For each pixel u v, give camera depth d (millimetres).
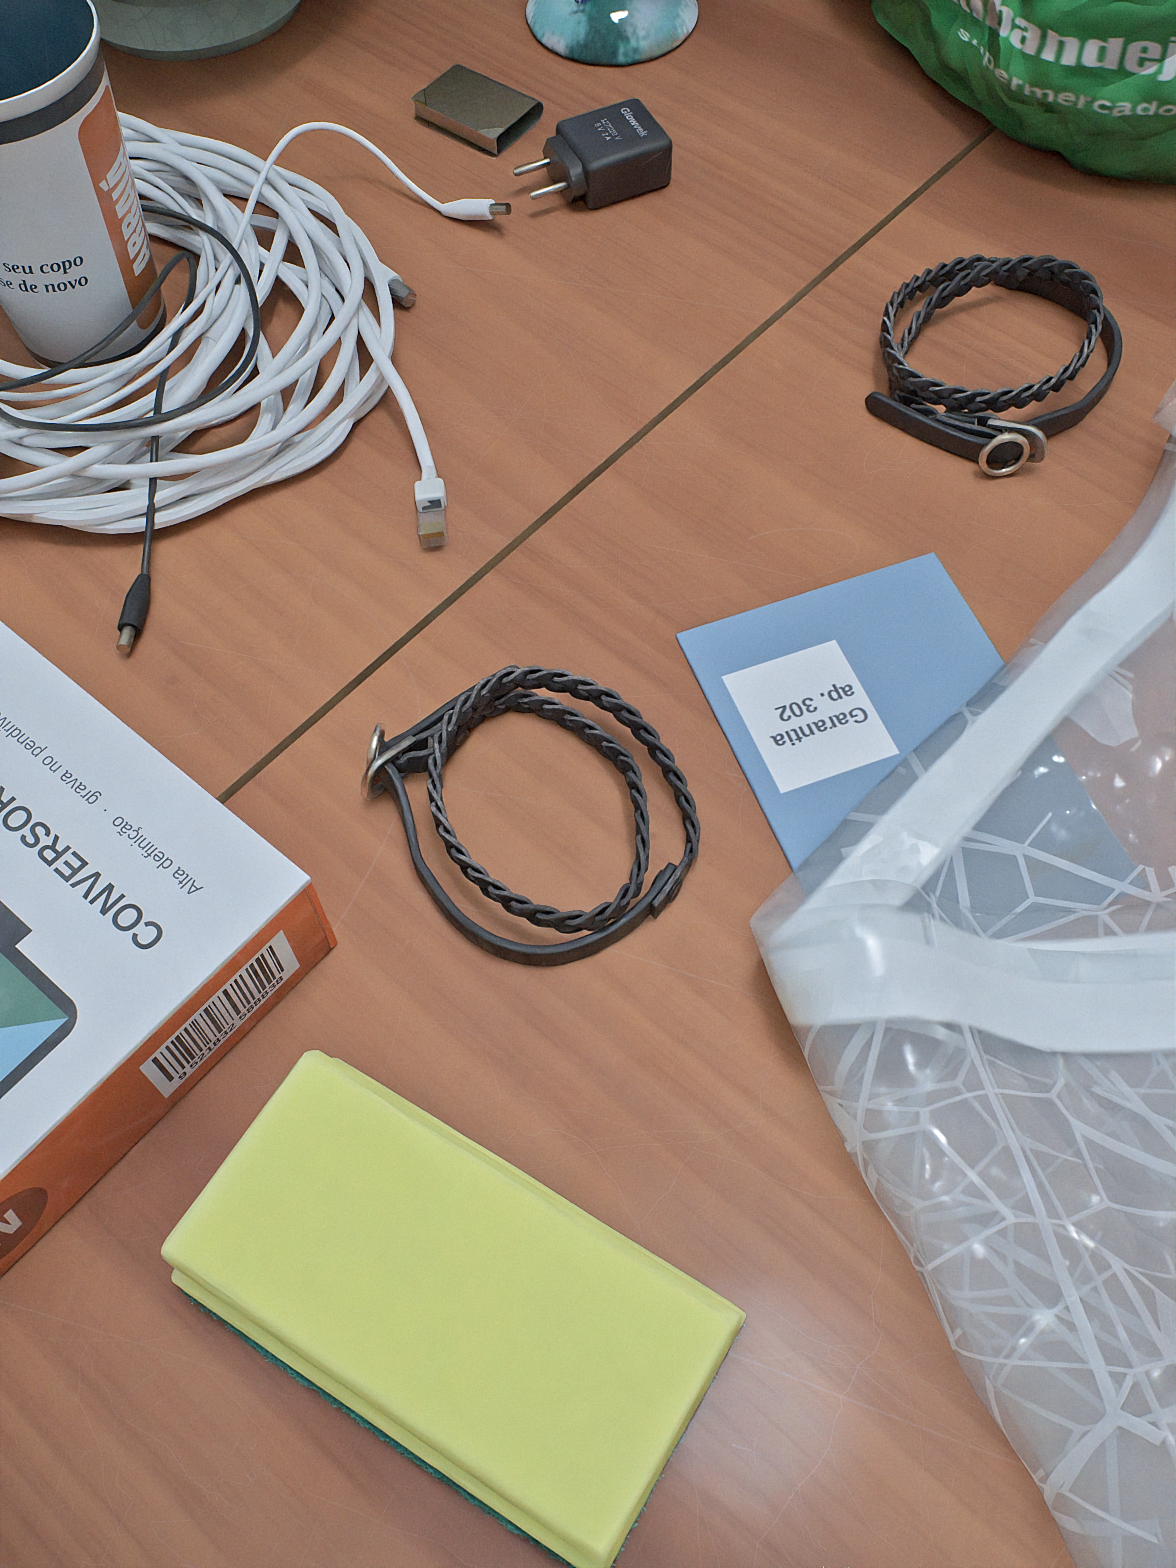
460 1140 426
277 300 659
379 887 507
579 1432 381
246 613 569
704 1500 408
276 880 450
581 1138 461
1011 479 599
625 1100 467
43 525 593
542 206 689
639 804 497
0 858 455
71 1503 410
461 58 749
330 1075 431
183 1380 426
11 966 437
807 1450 414
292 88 738
